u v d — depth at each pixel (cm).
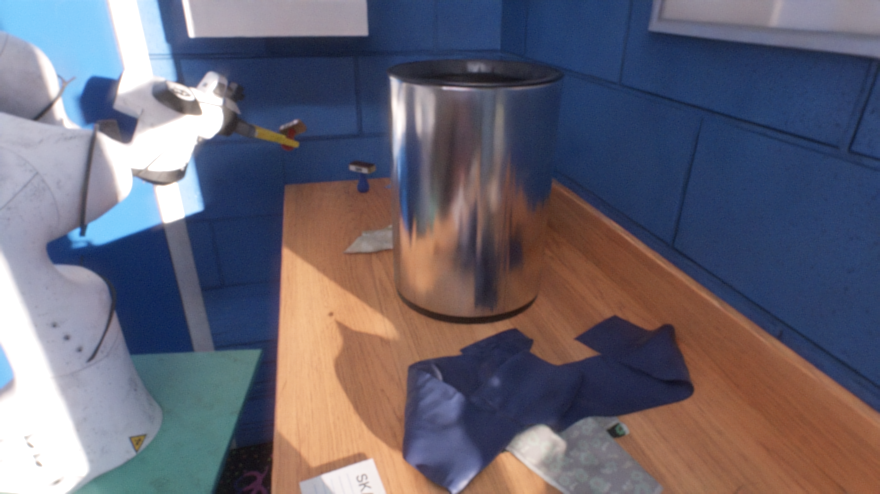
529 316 79.6
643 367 67.4
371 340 73.6
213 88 101.5
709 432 58.9
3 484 59.9
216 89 102.0
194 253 138.2
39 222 50.9
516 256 73.9
